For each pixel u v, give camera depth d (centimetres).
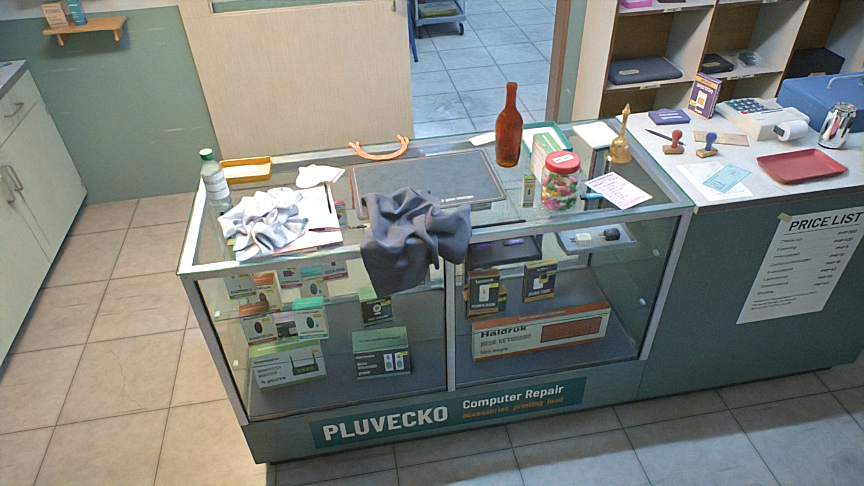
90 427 213.2
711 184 158.7
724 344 193.9
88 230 306.0
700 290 174.6
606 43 285.7
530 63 456.5
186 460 201.7
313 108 307.3
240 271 140.8
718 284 174.3
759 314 186.8
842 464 193.2
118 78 285.7
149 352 240.0
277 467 198.7
